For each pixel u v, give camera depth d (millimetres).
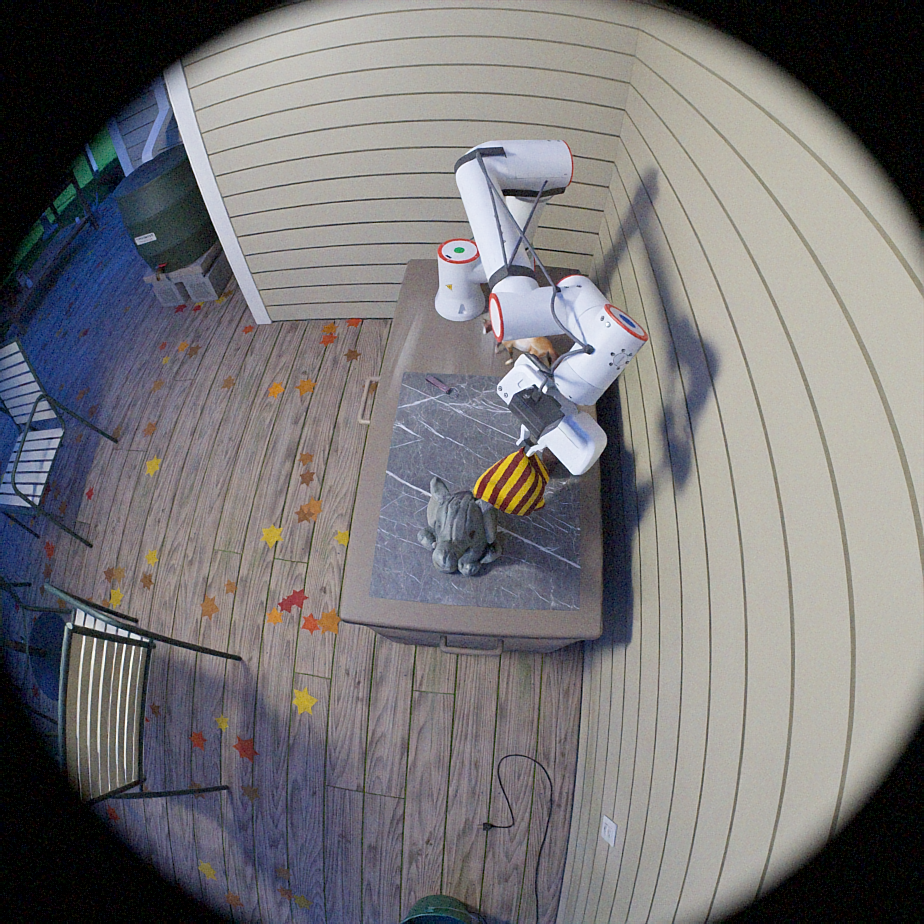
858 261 310
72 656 623
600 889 782
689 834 517
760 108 400
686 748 638
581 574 1024
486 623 978
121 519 1666
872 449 326
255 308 2013
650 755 780
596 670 1312
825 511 405
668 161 813
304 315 2090
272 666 1457
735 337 630
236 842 1122
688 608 756
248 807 1203
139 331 2159
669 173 821
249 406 1910
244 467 1784
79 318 2285
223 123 1075
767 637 489
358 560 1032
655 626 903
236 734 1332
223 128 1096
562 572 1023
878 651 275
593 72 949
